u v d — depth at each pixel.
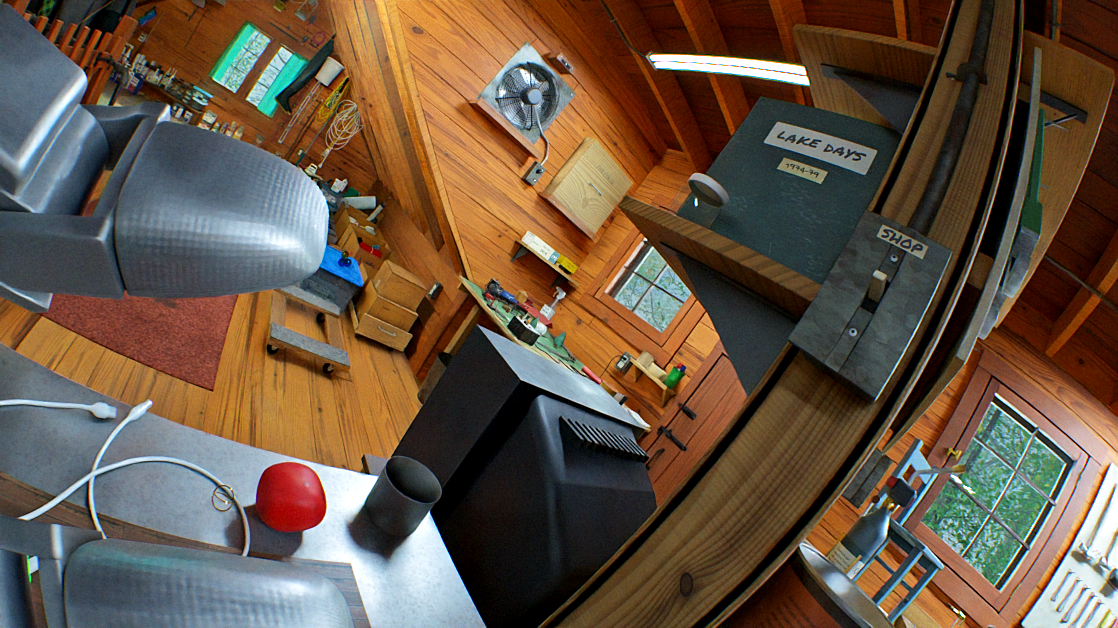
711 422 1.899
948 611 0.895
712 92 1.871
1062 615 0.475
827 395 0.249
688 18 1.320
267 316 1.822
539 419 0.530
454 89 1.806
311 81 4.137
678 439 1.975
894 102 0.352
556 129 2.238
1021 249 0.237
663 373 2.077
